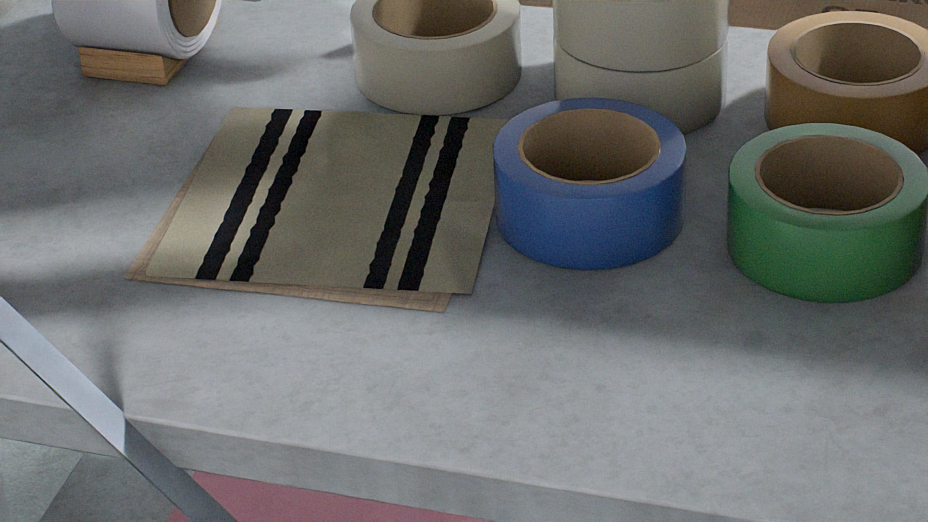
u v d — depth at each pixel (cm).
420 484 92.6
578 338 100.1
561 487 90.4
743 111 119.6
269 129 118.9
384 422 94.7
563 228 104.1
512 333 100.6
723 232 108.2
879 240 100.4
